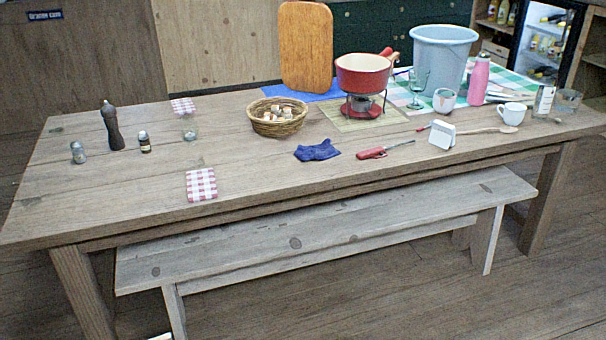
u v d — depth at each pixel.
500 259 2.133
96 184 1.394
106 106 1.505
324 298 1.941
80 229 1.206
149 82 3.517
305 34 1.881
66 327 1.822
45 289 2.003
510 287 1.978
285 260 1.753
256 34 3.668
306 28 1.865
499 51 4.154
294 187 1.374
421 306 1.893
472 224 2.050
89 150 1.587
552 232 2.298
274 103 1.920
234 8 3.509
